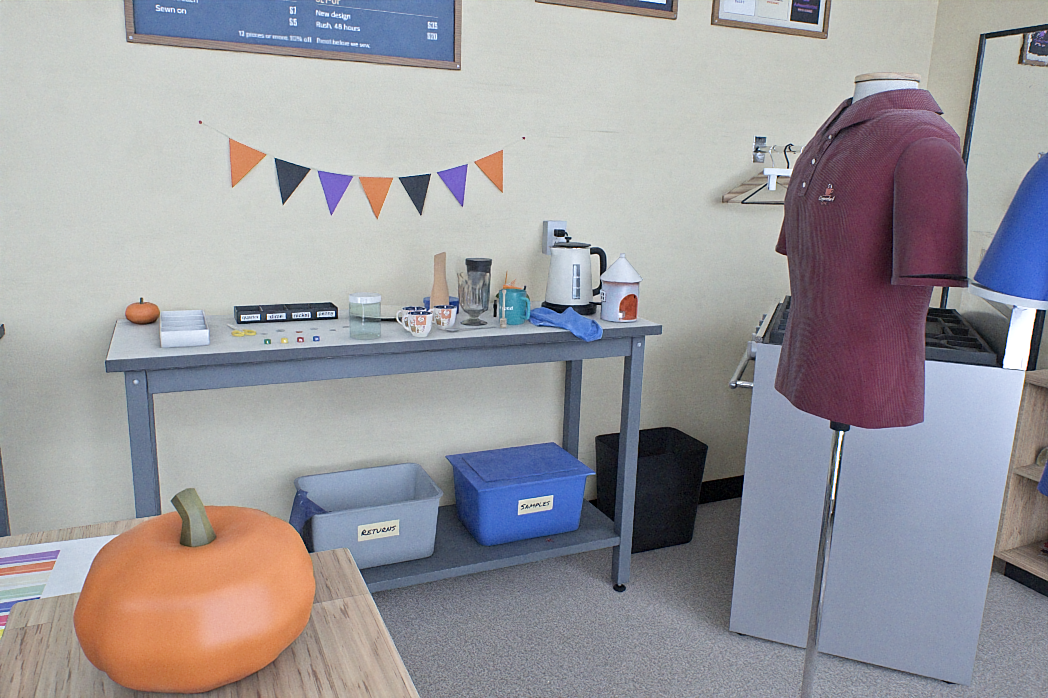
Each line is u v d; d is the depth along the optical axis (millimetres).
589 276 2494
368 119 2388
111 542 368
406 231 2510
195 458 2387
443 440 2719
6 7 1966
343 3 2282
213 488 2429
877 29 3128
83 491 2277
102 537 884
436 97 2459
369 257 2478
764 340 2160
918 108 1393
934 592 2086
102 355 2222
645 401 3042
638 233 2869
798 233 1532
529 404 2831
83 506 2285
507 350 2214
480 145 2551
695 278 3017
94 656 342
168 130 2172
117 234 2174
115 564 346
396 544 2283
